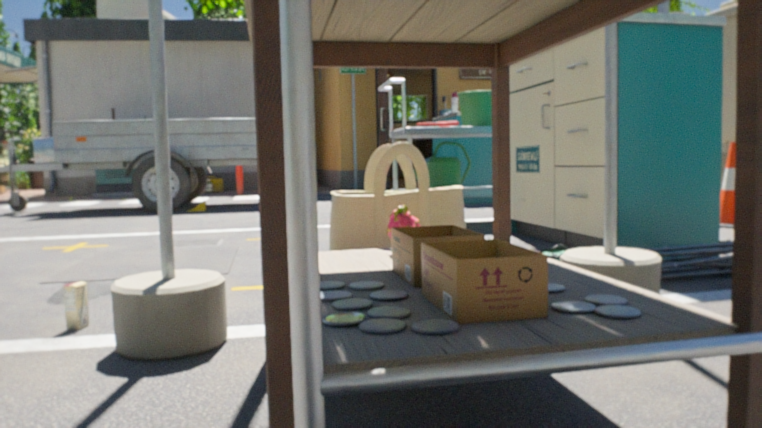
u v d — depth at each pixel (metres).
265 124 0.544
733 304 0.685
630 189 2.334
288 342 0.563
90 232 3.982
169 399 1.066
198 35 9.836
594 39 2.408
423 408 1.006
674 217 2.382
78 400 1.065
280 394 0.566
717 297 1.726
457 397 1.050
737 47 0.663
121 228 4.207
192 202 7.183
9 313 1.733
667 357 0.464
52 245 3.324
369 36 1.280
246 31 9.974
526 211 3.129
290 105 0.393
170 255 1.373
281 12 0.392
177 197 5.619
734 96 4.993
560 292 0.879
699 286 1.882
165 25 9.726
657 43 2.308
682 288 1.861
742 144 0.663
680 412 0.956
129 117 9.903
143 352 1.275
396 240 1.049
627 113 2.307
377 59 1.337
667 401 1.002
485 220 4.175
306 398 0.409
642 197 2.347
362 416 0.980
